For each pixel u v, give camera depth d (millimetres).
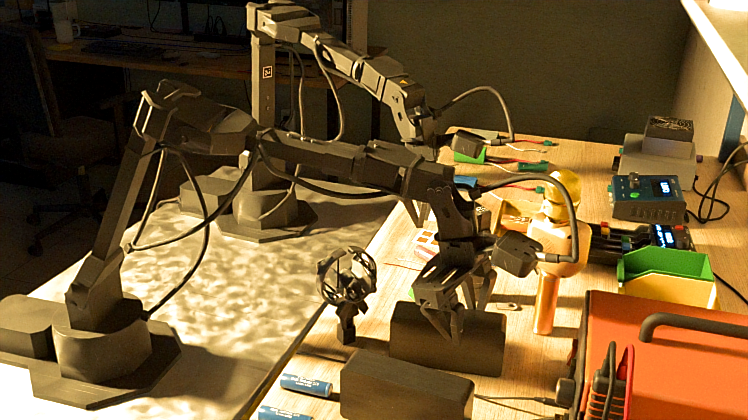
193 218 1481
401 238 1268
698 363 730
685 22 3067
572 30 3219
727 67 623
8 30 2597
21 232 3214
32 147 2920
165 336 1083
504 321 906
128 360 989
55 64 3490
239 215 1426
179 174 3881
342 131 1264
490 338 891
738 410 667
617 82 3252
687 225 1342
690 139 1475
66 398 950
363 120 3712
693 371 718
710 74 2357
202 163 4037
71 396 954
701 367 724
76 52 3247
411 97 1097
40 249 3001
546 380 913
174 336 1099
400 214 1360
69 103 3626
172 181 3790
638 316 808
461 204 855
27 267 2930
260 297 1206
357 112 3704
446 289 841
